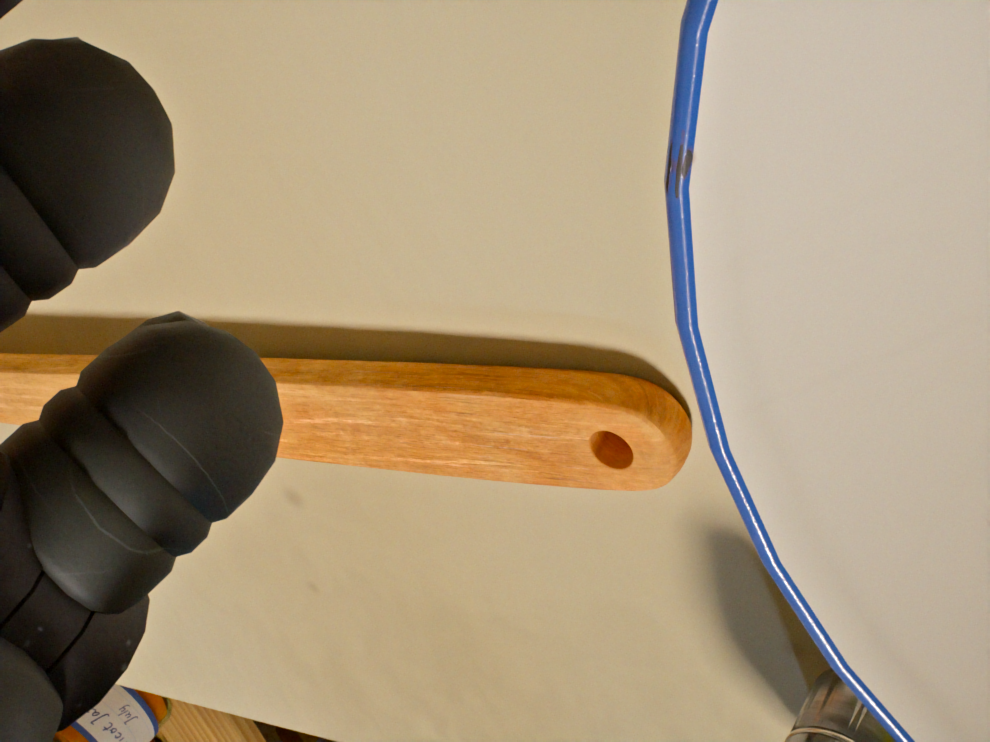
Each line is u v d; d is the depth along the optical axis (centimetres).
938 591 13.9
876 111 11.4
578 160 17.8
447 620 26.8
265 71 20.0
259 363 8.9
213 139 21.6
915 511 13.6
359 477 25.4
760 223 11.7
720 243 11.7
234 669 34.0
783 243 11.9
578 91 17.1
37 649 8.2
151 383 8.3
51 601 8.2
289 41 19.3
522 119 17.8
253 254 22.9
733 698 23.2
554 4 16.5
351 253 21.5
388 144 19.5
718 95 10.7
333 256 21.8
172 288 24.9
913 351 13.0
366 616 28.5
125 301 26.1
